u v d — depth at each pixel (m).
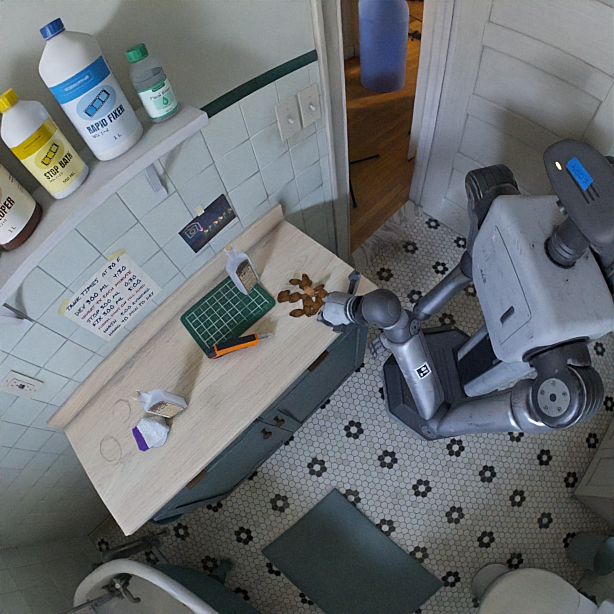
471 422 0.609
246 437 0.913
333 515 1.353
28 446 0.707
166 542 1.336
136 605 0.973
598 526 1.092
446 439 1.460
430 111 1.471
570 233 0.410
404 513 1.327
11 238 0.339
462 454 1.415
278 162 0.856
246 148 0.743
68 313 0.626
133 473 0.717
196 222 0.776
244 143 0.728
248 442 1.000
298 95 0.734
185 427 0.765
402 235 2.008
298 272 0.930
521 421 0.490
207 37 0.477
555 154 0.356
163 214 0.686
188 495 0.873
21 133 0.277
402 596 1.127
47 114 0.304
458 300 1.776
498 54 0.959
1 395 0.560
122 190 0.568
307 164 0.951
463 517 1.275
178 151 0.610
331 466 1.469
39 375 0.638
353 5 2.674
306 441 1.537
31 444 0.715
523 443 1.387
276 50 0.602
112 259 0.648
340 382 1.513
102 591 0.833
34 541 0.950
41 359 0.622
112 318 0.746
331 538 1.303
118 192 0.564
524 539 1.164
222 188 0.772
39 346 0.601
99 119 0.346
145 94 0.384
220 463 0.893
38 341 0.592
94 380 0.789
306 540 1.308
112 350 0.808
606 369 1.467
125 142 0.399
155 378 0.831
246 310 0.891
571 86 0.835
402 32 2.238
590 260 0.463
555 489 1.247
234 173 0.769
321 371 1.098
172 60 0.466
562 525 1.150
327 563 1.246
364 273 1.914
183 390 0.810
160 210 0.673
